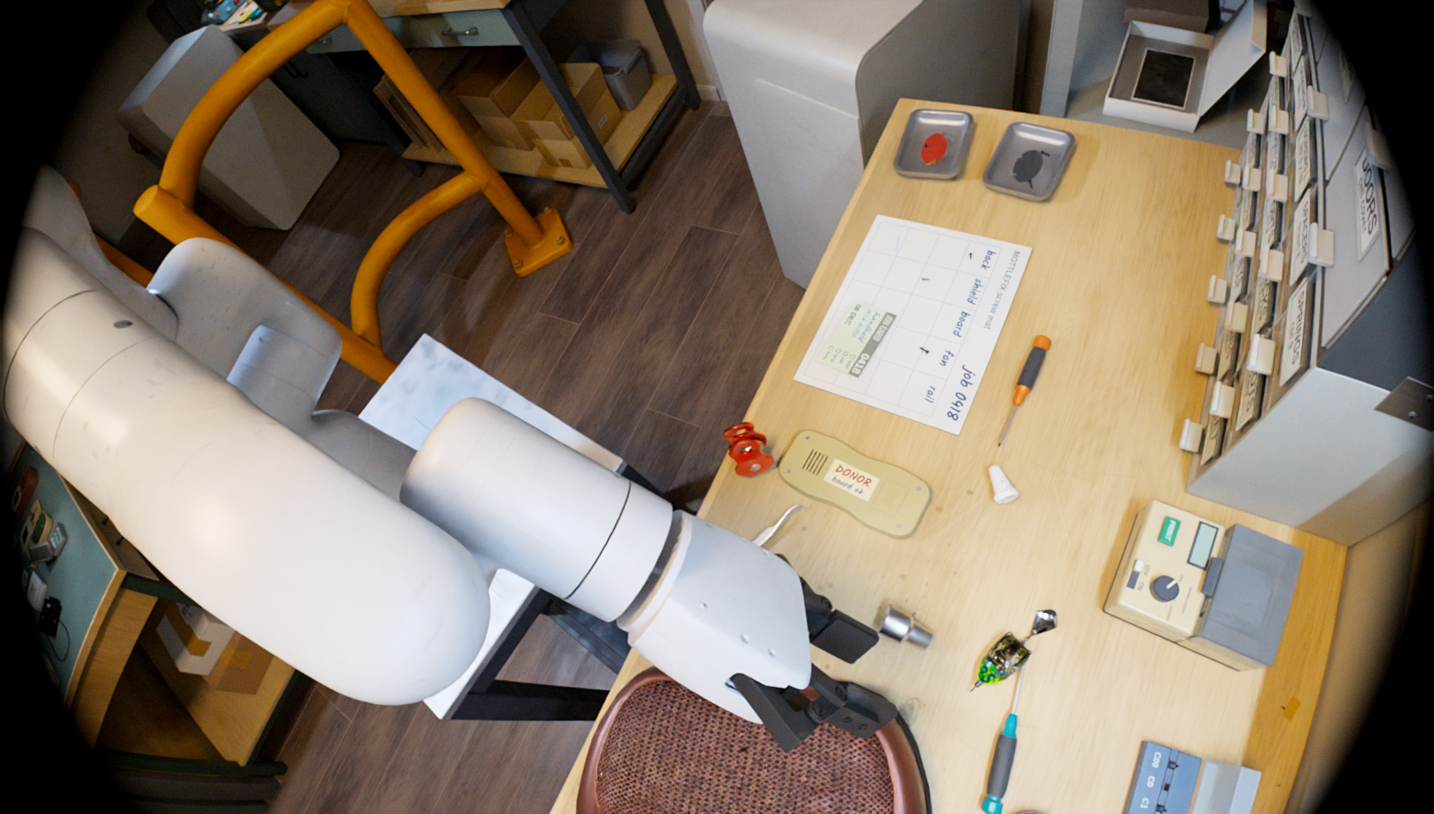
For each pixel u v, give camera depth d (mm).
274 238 2942
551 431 806
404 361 946
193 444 227
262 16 2286
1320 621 463
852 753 460
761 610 352
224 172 2557
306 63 2426
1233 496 507
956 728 522
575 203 2340
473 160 1893
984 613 555
